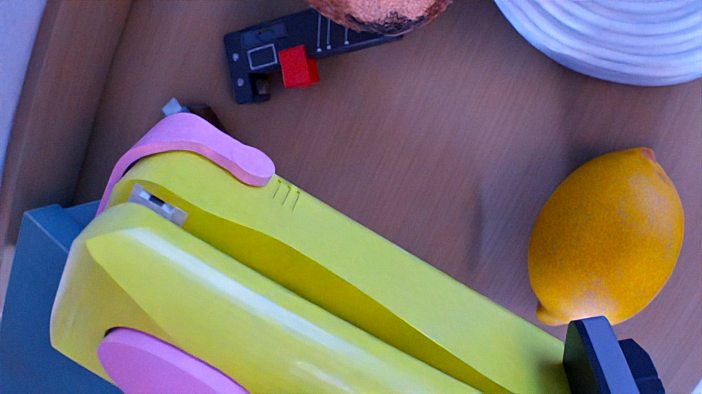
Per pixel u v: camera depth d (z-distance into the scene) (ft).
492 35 1.065
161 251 0.274
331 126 1.205
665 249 0.827
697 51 0.782
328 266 0.330
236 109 1.274
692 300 1.002
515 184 1.096
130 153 0.329
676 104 0.964
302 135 1.230
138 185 0.307
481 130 1.102
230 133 1.288
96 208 1.191
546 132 1.060
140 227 0.275
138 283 0.268
